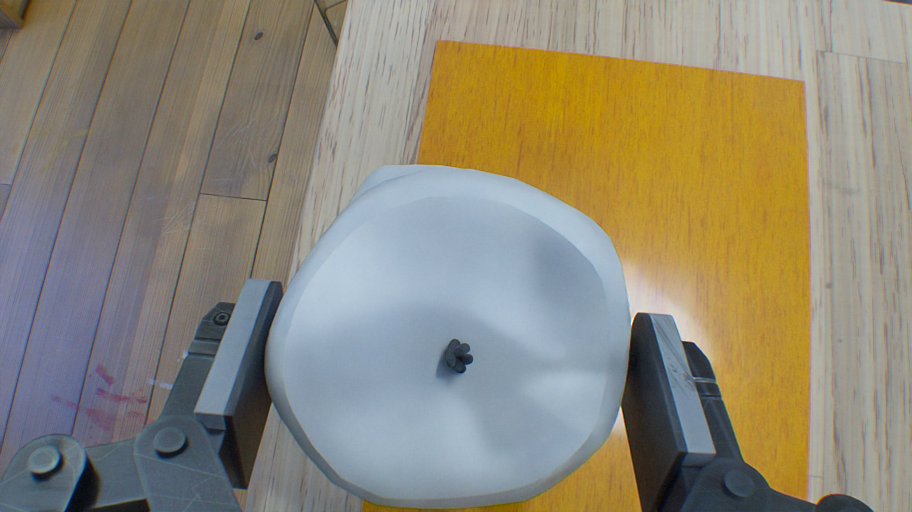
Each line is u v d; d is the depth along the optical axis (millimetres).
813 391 257
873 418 252
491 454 135
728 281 269
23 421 1146
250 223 1229
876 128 286
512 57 302
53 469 96
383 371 132
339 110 300
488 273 132
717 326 265
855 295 266
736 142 286
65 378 1164
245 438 120
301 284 129
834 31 301
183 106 1305
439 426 135
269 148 1270
